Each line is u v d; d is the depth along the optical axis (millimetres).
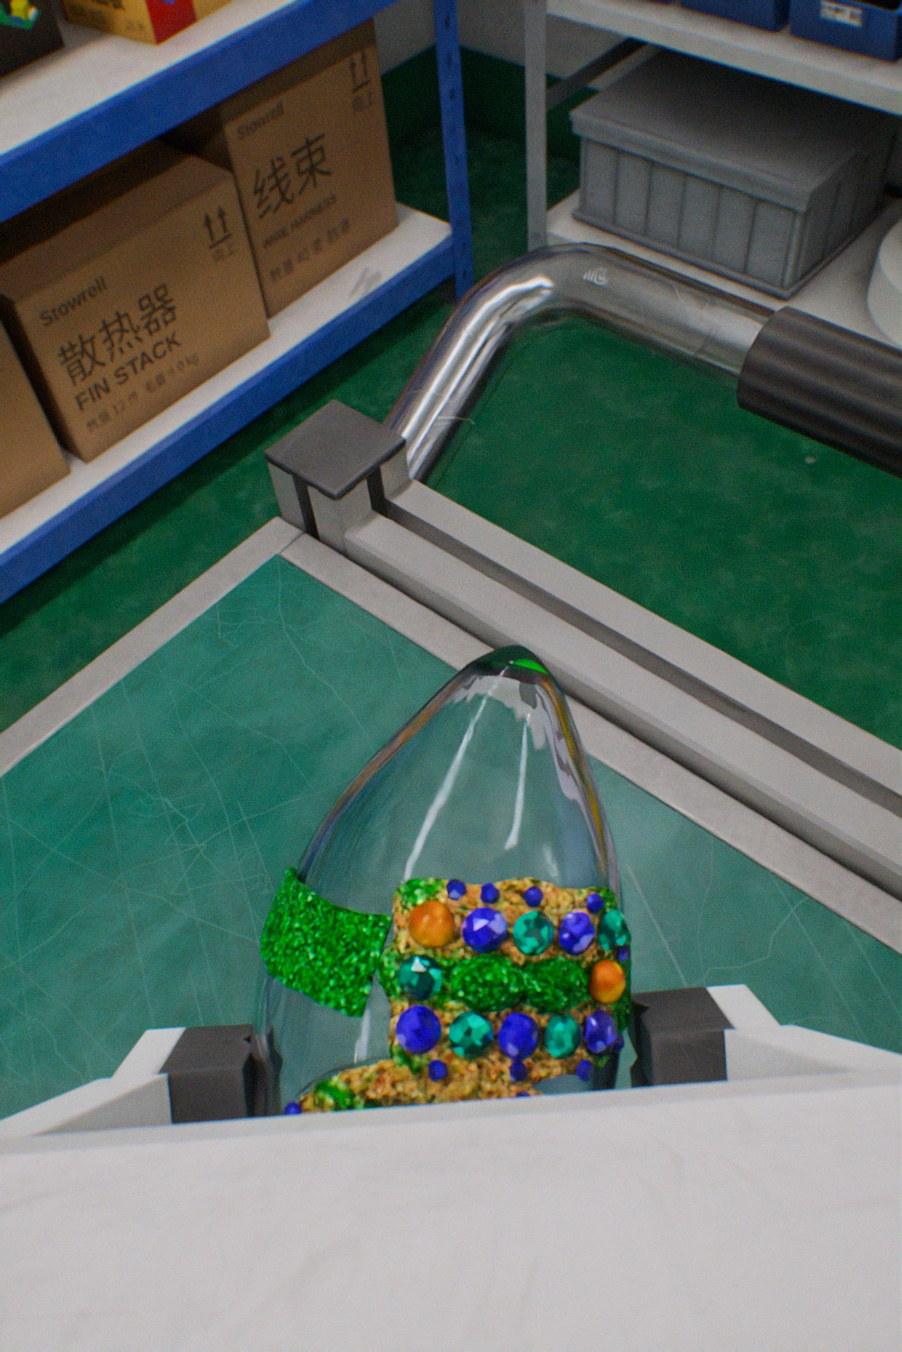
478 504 1612
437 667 294
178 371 1581
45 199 1468
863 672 1388
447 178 1720
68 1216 73
